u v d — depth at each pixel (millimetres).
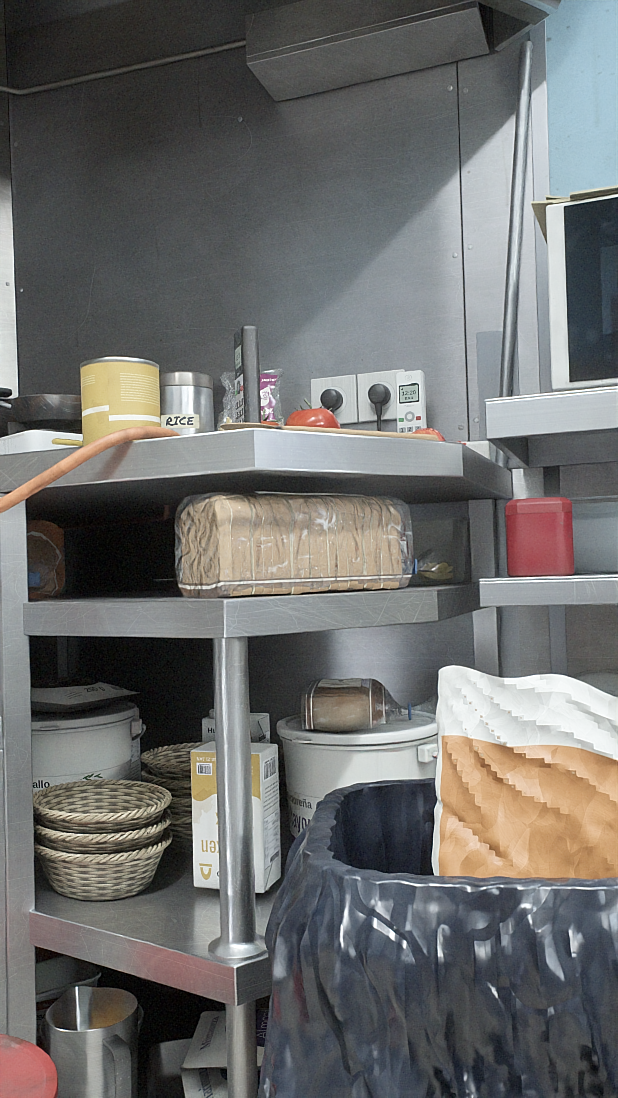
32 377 1831
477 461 1223
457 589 1217
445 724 809
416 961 625
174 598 1063
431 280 1557
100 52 1783
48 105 1823
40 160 1828
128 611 1015
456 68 1548
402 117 1578
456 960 627
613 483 1451
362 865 925
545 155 1492
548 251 1173
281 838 1364
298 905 686
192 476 1004
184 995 1426
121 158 1766
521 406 1121
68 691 1350
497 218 1521
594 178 1469
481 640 1487
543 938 623
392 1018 627
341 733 1143
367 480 1115
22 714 1113
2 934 1094
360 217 1601
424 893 647
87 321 1789
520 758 772
